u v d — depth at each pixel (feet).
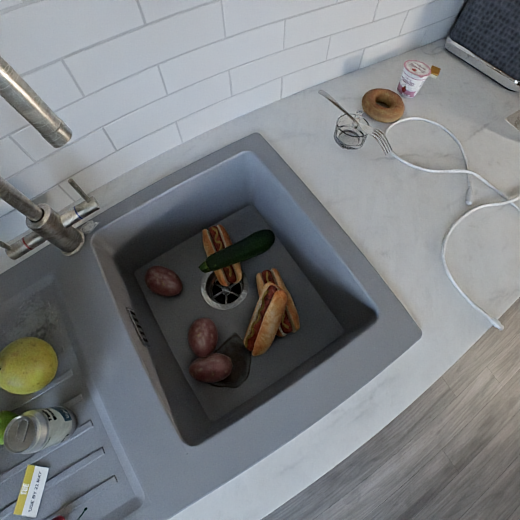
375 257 1.590
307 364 1.736
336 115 2.015
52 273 1.543
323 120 1.993
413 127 1.982
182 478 1.167
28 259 1.578
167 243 2.184
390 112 1.896
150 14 1.145
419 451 3.681
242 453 1.210
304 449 1.237
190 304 2.108
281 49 1.690
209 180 1.884
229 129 1.962
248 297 2.125
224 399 1.861
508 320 4.357
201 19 1.284
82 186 1.697
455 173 1.821
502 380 4.002
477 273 1.546
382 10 1.821
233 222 2.355
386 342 1.387
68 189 1.647
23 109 0.688
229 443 1.226
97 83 1.260
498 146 1.928
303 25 1.615
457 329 1.428
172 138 1.829
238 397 1.865
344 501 3.475
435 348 1.395
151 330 1.831
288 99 2.082
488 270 1.552
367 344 1.386
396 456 3.671
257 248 2.083
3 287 1.511
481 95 2.151
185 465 1.188
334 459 1.217
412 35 2.210
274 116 2.009
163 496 1.137
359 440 1.245
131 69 1.302
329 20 1.677
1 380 1.088
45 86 1.137
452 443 3.700
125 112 1.479
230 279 2.035
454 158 1.873
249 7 1.356
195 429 1.476
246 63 1.654
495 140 1.951
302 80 2.022
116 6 1.053
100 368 1.349
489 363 4.107
